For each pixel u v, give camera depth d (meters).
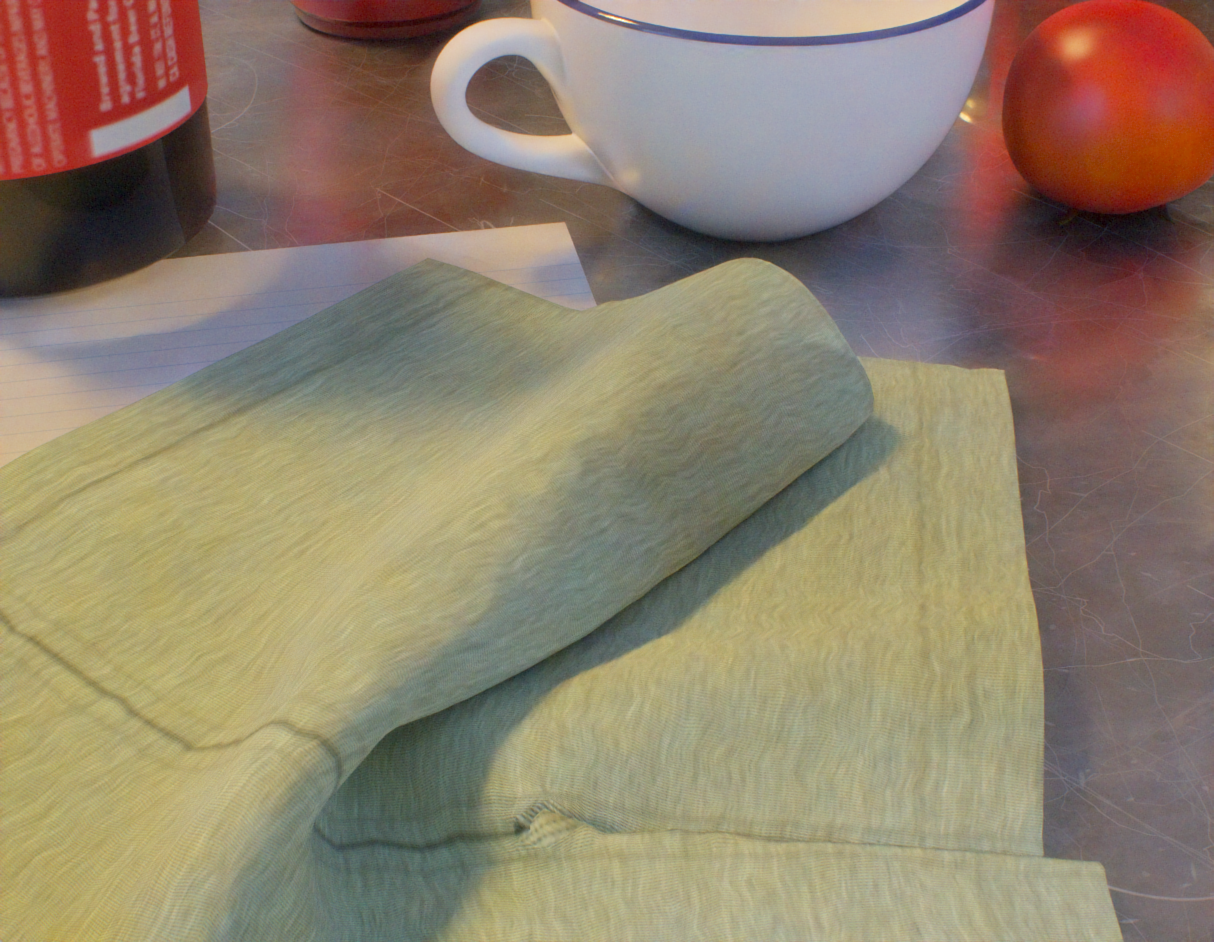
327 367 0.422
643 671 0.326
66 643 0.344
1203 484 0.394
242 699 0.330
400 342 0.430
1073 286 0.461
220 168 0.514
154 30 0.435
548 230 0.483
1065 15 0.476
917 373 0.420
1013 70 0.484
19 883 0.297
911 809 0.311
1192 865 0.307
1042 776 0.314
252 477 0.388
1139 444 0.406
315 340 0.432
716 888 0.293
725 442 0.368
